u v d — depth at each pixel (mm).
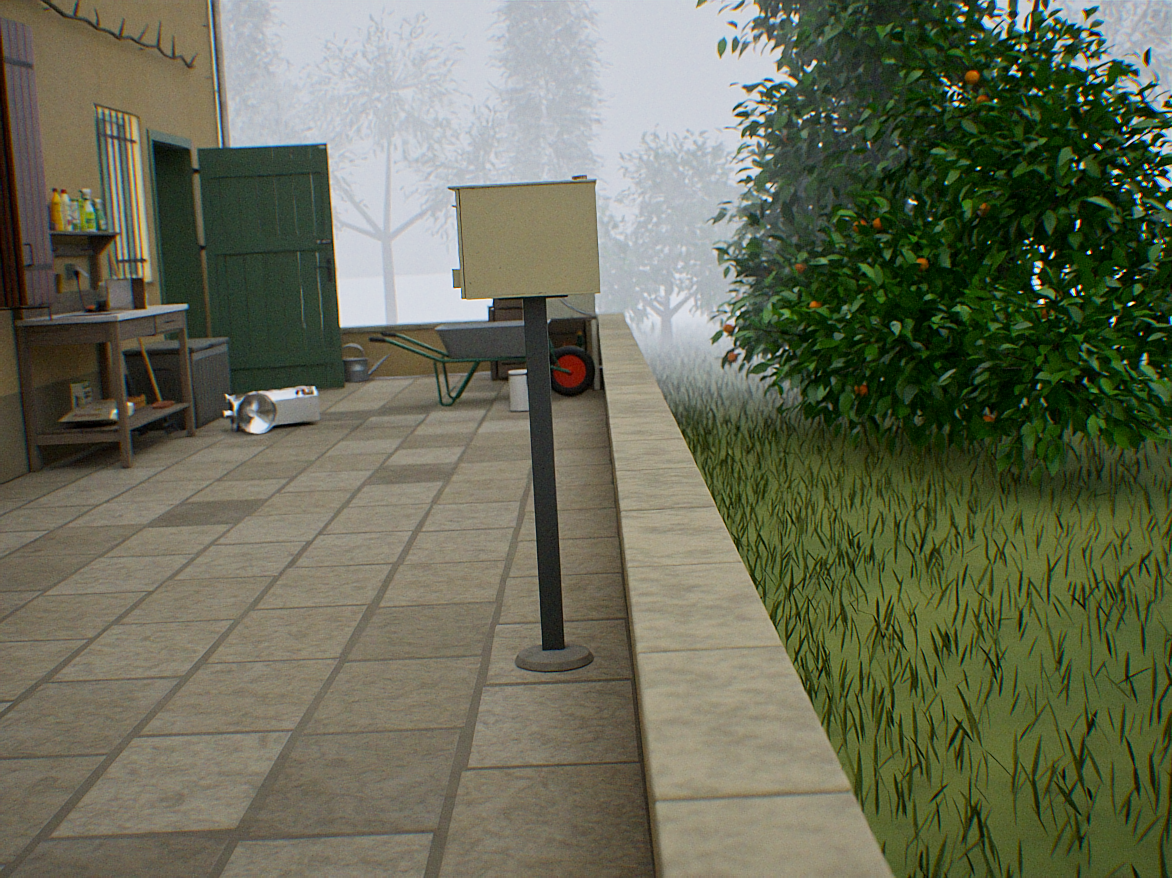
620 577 4926
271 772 3230
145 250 10700
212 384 10291
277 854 2780
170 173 11872
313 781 3158
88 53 9498
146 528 6265
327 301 12169
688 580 2815
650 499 3699
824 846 1571
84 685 3960
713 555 3025
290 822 2935
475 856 2727
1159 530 5167
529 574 5044
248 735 3484
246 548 5739
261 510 6585
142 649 4304
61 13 8815
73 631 4561
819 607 4236
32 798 3133
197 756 3350
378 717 3575
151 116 10841
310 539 5850
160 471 7981
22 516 6737
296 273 12103
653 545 3153
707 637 2409
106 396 9455
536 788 3051
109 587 5159
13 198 7506
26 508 6967
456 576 5064
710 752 1870
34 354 8345
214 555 5633
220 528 6189
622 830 2814
